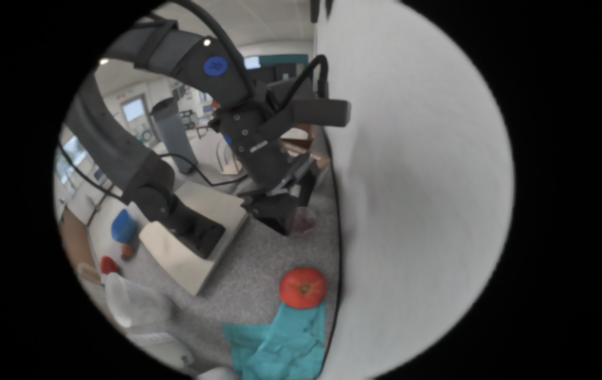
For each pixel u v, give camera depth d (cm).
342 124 8.1
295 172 15.0
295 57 63.8
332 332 8.6
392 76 7.0
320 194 28.8
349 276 13.7
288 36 139.5
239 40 139.2
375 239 11.2
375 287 7.7
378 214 11.8
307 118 9.1
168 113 21.0
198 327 7.2
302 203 23.3
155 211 12.0
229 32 92.0
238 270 16.7
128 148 7.4
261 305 12.5
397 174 9.4
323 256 18.6
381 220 11.0
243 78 7.6
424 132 5.4
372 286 8.2
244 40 144.1
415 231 6.0
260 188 12.6
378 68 8.7
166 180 12.7
